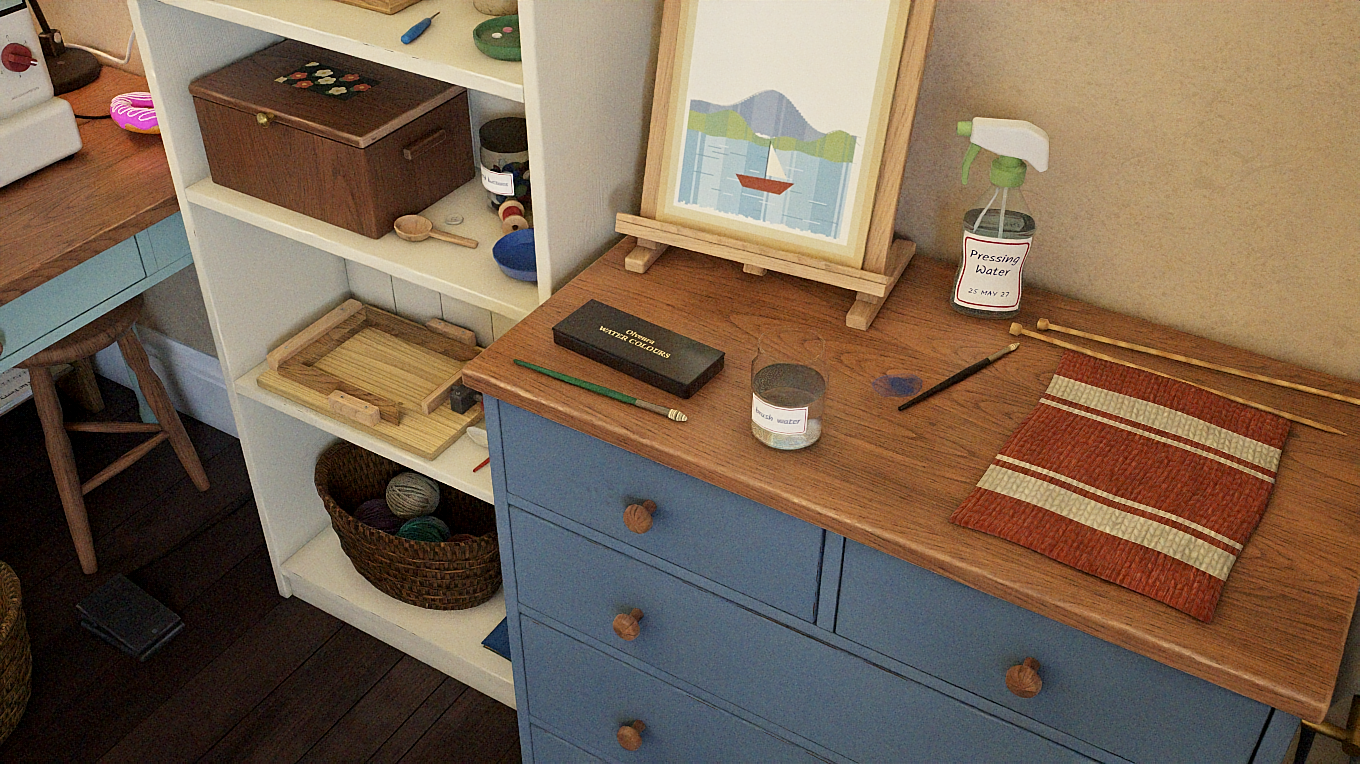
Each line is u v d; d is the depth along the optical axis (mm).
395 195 1615
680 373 1260
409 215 1624
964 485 1162
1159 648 1019
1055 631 1086
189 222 1752
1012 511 1125
